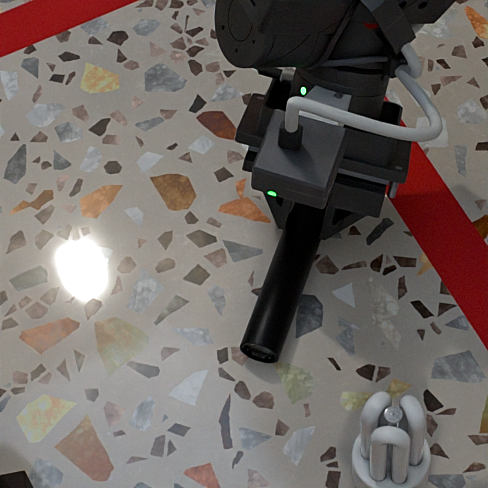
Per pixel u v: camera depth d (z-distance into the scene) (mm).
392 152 867
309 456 852
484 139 980
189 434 861
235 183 963
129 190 962
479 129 985
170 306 911
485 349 890
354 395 874
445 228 940
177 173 969
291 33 803
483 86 1006
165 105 1001
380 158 866
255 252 932
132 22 1045
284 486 842
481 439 856
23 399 876
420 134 768
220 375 883
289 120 748
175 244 937
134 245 937
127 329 902
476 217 944
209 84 1011
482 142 978
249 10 797
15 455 856
